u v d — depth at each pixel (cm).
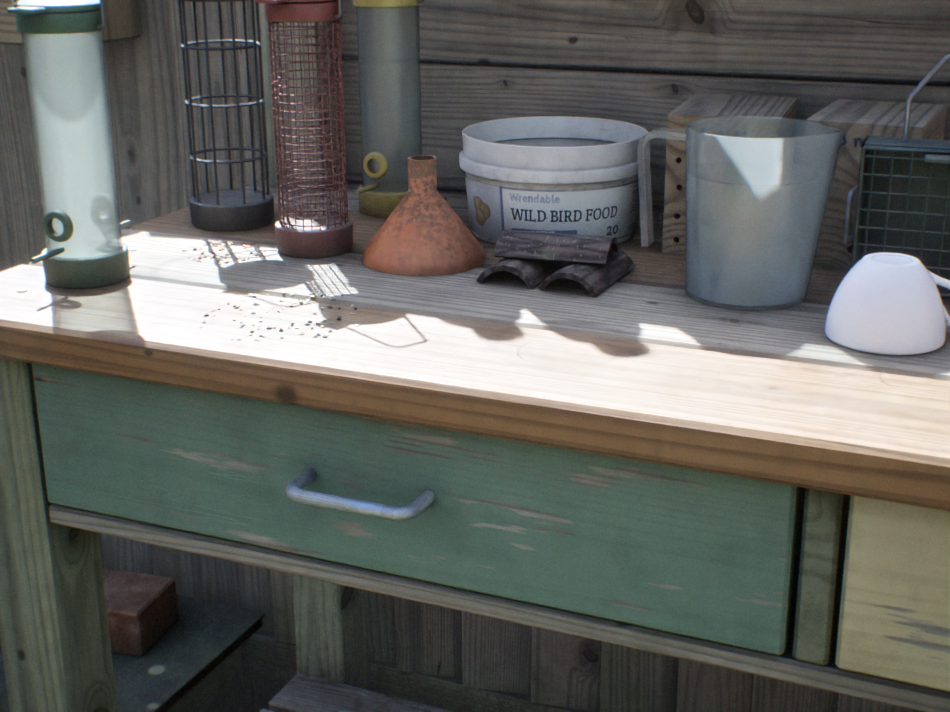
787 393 89.0
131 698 165.3
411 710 166.2
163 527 109.8
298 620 171.7
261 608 191.6
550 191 122.6
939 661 85.3
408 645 181.8
